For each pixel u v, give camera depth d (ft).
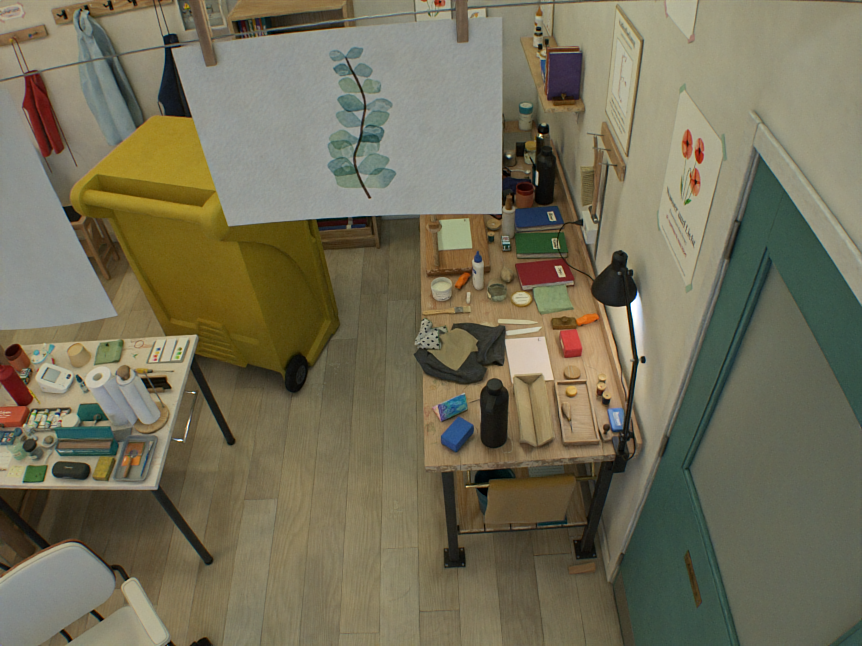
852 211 2.954
